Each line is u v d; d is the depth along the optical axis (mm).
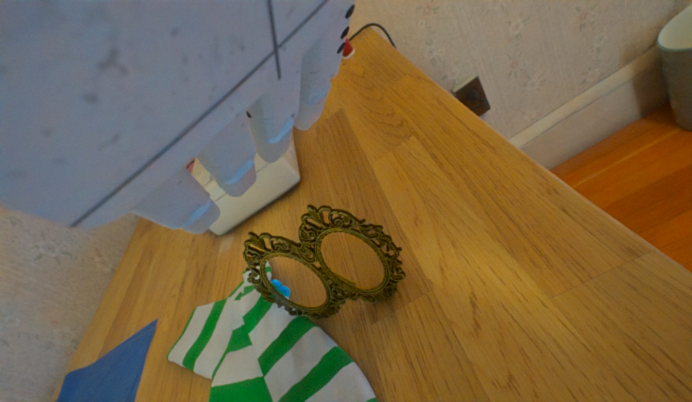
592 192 1166
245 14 50
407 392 289
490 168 389
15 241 708
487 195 367
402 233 398
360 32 911
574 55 1109
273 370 359
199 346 461
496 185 369
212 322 485
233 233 618
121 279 745
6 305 641
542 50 1081
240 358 405
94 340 637
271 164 557
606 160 1213
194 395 420
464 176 402
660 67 1162
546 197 331
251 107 108
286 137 139
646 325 239
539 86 1140
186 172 91
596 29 1081
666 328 234
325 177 569
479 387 264
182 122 55
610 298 257
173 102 50
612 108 1209
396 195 445
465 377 273
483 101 1015
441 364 287
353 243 433
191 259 640
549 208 322
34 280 694
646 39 1127
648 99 1216
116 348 580
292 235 516
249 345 408
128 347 560
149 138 52
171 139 56
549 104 1181
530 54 1080
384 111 597
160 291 625
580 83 1162
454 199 388
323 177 572
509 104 1154
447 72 1060
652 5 1077
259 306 420
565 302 269
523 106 1167
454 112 488
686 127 1132
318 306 373
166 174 61
